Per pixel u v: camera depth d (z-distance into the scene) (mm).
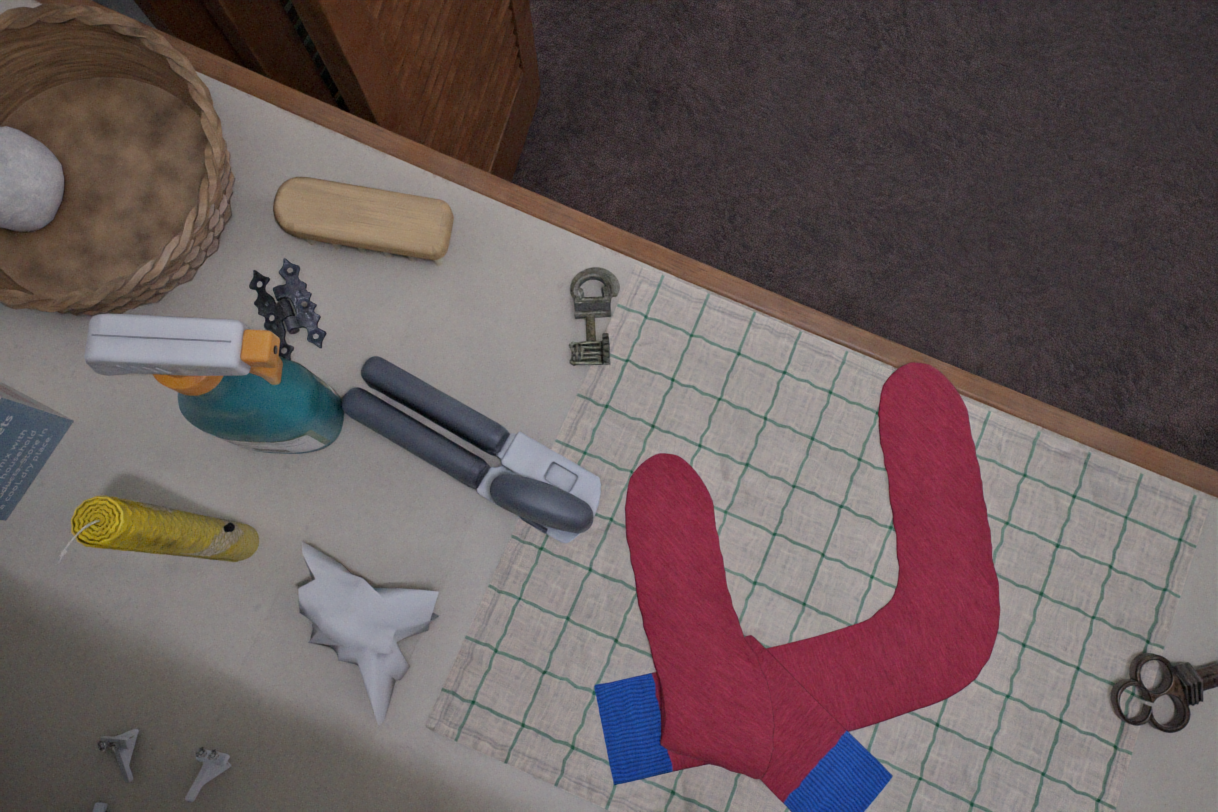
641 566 725
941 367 753
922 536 728
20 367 755
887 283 1699
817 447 742
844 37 1776
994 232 1714
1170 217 1716
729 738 692
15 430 693
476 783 703
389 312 762
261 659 718
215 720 711
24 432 703
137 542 561
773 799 700
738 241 1712
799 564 727
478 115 1400
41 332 759
